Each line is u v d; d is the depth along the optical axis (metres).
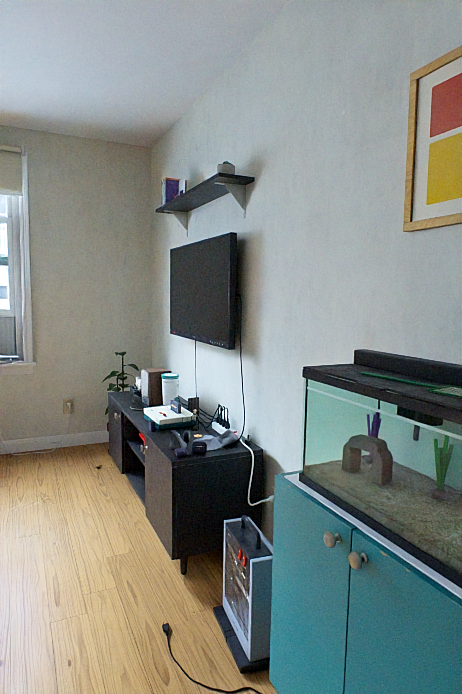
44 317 3.373
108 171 3.458
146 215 3.614
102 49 2.138
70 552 2.084
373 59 1.368
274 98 1.889
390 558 0.860
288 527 1.189
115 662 1.463
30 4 1.805
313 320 1.688
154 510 2.083
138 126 3.126
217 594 1.809
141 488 2.511
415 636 0.809
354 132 1.455
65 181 3.339
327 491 1.093
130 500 2.624
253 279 2.105
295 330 1.800
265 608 1.431
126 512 2.478
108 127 3.152
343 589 0.990
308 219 1.698
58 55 2.197
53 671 1.422
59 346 3.439
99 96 2.655
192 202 2.559
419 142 1.206
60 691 1.350
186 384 2.989
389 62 1.310
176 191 2.787
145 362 3.732
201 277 2.426
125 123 3.074
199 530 1.900
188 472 1.852
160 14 1.863
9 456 3.290
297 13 1.720
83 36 2.031
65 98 2.687
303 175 1.718
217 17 1.878
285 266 1.852
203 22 1.914
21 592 1.798
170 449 1.966
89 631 1.596
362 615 0.936
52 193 3.310
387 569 0.868
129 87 2.533
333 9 1.528
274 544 1.258
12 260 3.322
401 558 0.855
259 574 1.410
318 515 1.067
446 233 1.156
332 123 1.553
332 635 1.030
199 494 1.883
